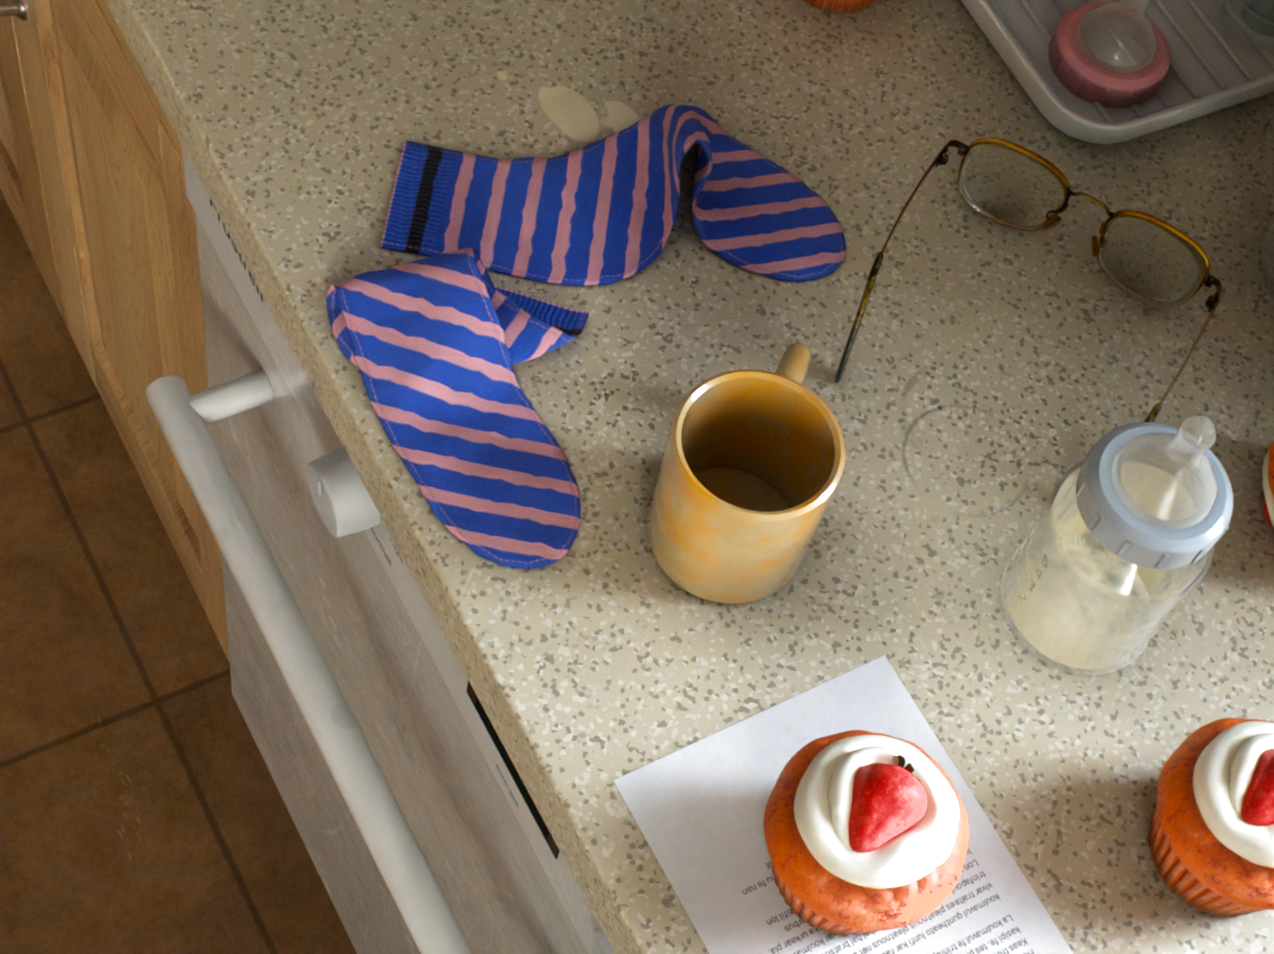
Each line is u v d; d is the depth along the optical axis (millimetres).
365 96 942
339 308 879
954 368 913
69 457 1855
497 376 869
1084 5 1008
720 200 938
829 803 731
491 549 832
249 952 1655
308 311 879
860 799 726
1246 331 949
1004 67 1010
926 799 728
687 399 793
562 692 807
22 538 1808
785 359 824
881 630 842
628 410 878
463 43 967
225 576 1455
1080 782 821
